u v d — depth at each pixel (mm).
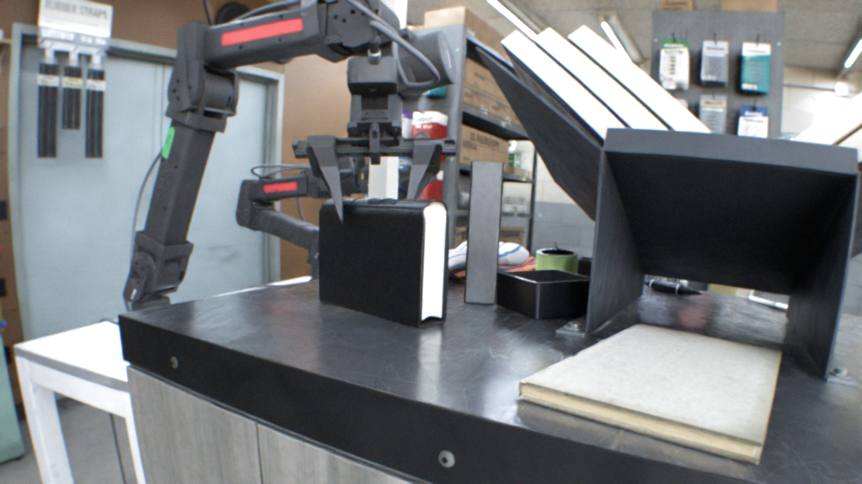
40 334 2364
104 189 2557
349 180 1042
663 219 520
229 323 445
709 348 395
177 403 429
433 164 528
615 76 458
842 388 344
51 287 2383
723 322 574
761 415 254
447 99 2589
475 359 376
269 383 353
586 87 473
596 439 251
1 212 1705
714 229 504
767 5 1810
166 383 436
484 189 555
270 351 368
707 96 1897
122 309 2814
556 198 4845
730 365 349
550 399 291
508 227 3427
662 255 621
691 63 1999
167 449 460
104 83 2227
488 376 340
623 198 500
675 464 227
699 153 384
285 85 3453
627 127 434
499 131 3445
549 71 492
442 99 2603
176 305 512
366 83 429
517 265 847
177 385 434
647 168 428
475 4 3246
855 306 3694
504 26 3673
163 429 455
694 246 563
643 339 413
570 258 665
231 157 3320
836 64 3233
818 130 364
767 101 1880
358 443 321
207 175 3181
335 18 502
